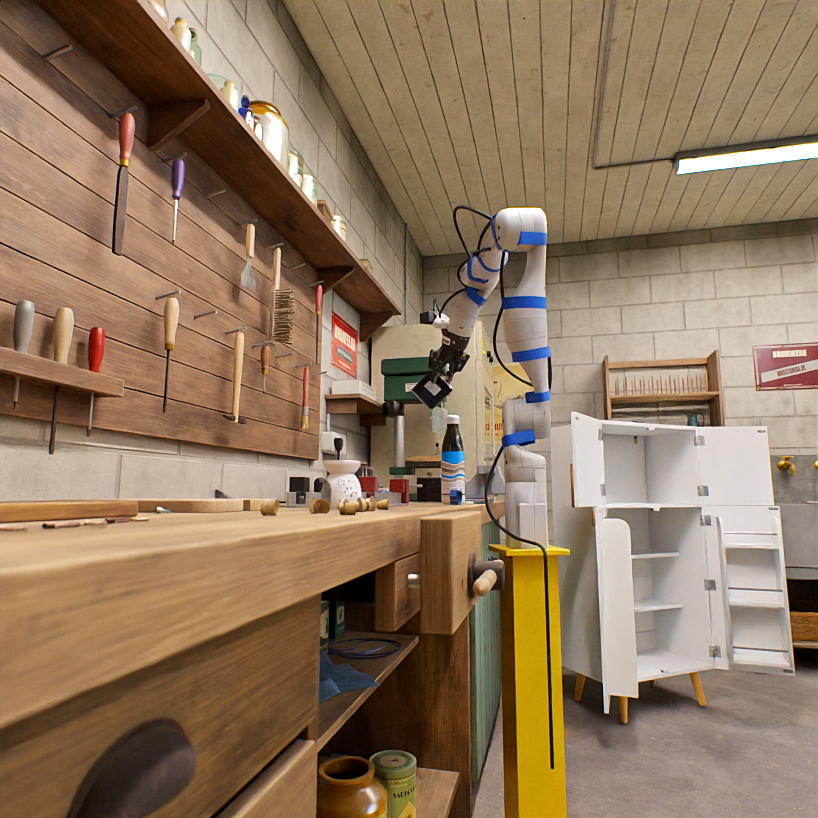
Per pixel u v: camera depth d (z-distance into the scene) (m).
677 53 2.350
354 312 2.783
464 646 1.687
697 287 3.852
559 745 1.165
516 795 1.150
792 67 2.424
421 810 1.440
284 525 0.544
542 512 1.236
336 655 1.507
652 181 3.309
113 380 1.118
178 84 1.260
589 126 2.816
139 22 1.095
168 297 1.383
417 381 2.541
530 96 2.606
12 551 0.294
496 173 3.230
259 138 1.484
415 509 1.136
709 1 2.101
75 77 1.128
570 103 2.651
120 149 1.186
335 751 1.733
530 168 3.181
